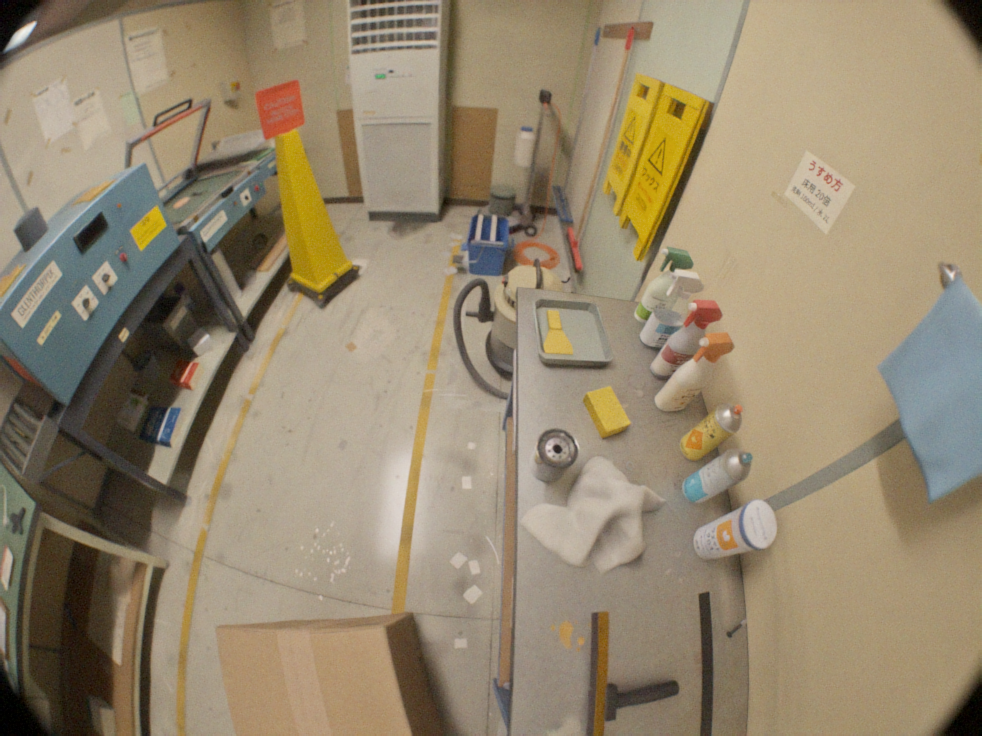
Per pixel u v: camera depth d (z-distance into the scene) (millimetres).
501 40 1666
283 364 1659
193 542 1023
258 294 1696
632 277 1284
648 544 556
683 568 525
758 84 462
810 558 357
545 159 2423
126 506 1003
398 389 1642
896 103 158
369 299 2003
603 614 452
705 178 756
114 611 583
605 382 780
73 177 606
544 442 588
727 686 361
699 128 743
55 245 395
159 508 1062
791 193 457
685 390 668
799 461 442
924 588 126
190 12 769
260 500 1217
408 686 617
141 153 1004
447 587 1124
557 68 1814
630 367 815
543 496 608
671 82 841
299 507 1233
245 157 1529
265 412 1476
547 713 363
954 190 116
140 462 1001
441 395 1645
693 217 837
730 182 651
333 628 624
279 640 557
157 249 870
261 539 1116
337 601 1029
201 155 1509
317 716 452
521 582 509
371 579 1106
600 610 480
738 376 652
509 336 1497
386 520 1260
